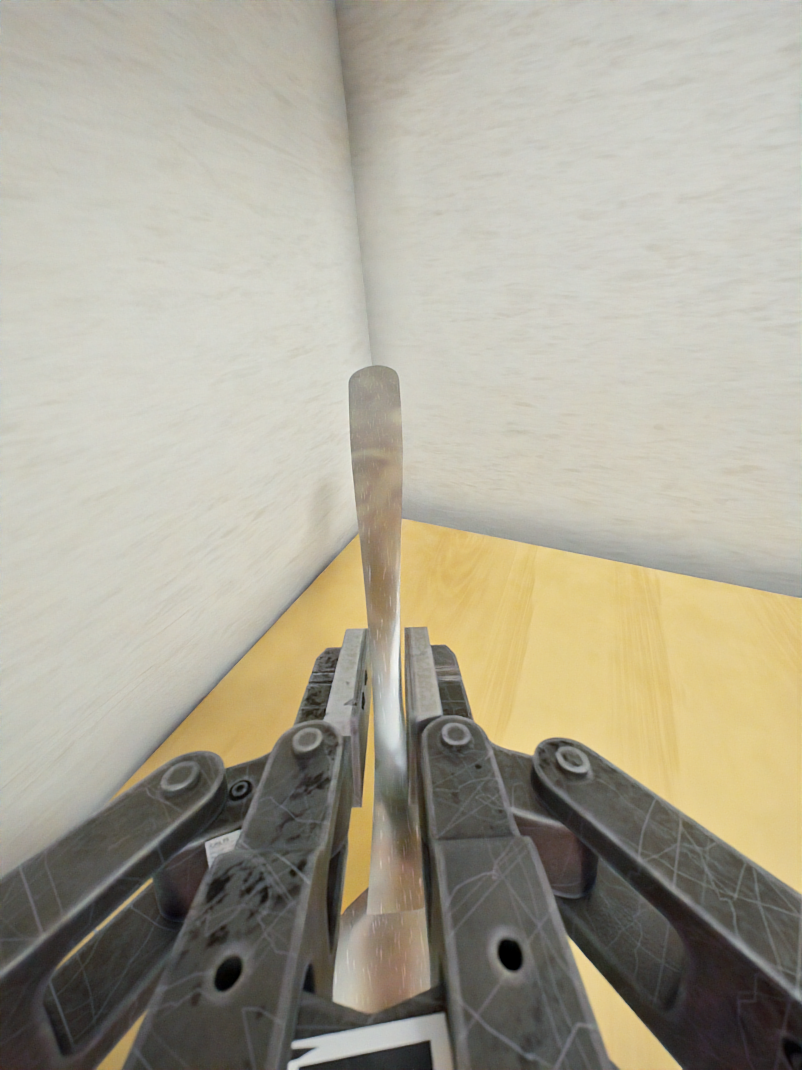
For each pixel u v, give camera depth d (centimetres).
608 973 5.3
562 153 24.0
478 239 28.1
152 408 18.7
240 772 6.5
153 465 19.3
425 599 31.0
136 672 20.5
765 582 32.7
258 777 6.4
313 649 27.3
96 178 15.1
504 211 26.6
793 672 24.0
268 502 27.4
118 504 18.1
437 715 7.3
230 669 26.9
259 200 22.1
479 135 25.1
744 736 21.0
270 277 23.8
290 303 25.8
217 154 19.4
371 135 27.4
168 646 22.0
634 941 5.4
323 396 30.9
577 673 24.7
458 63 23.7
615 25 20.6
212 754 6.3
